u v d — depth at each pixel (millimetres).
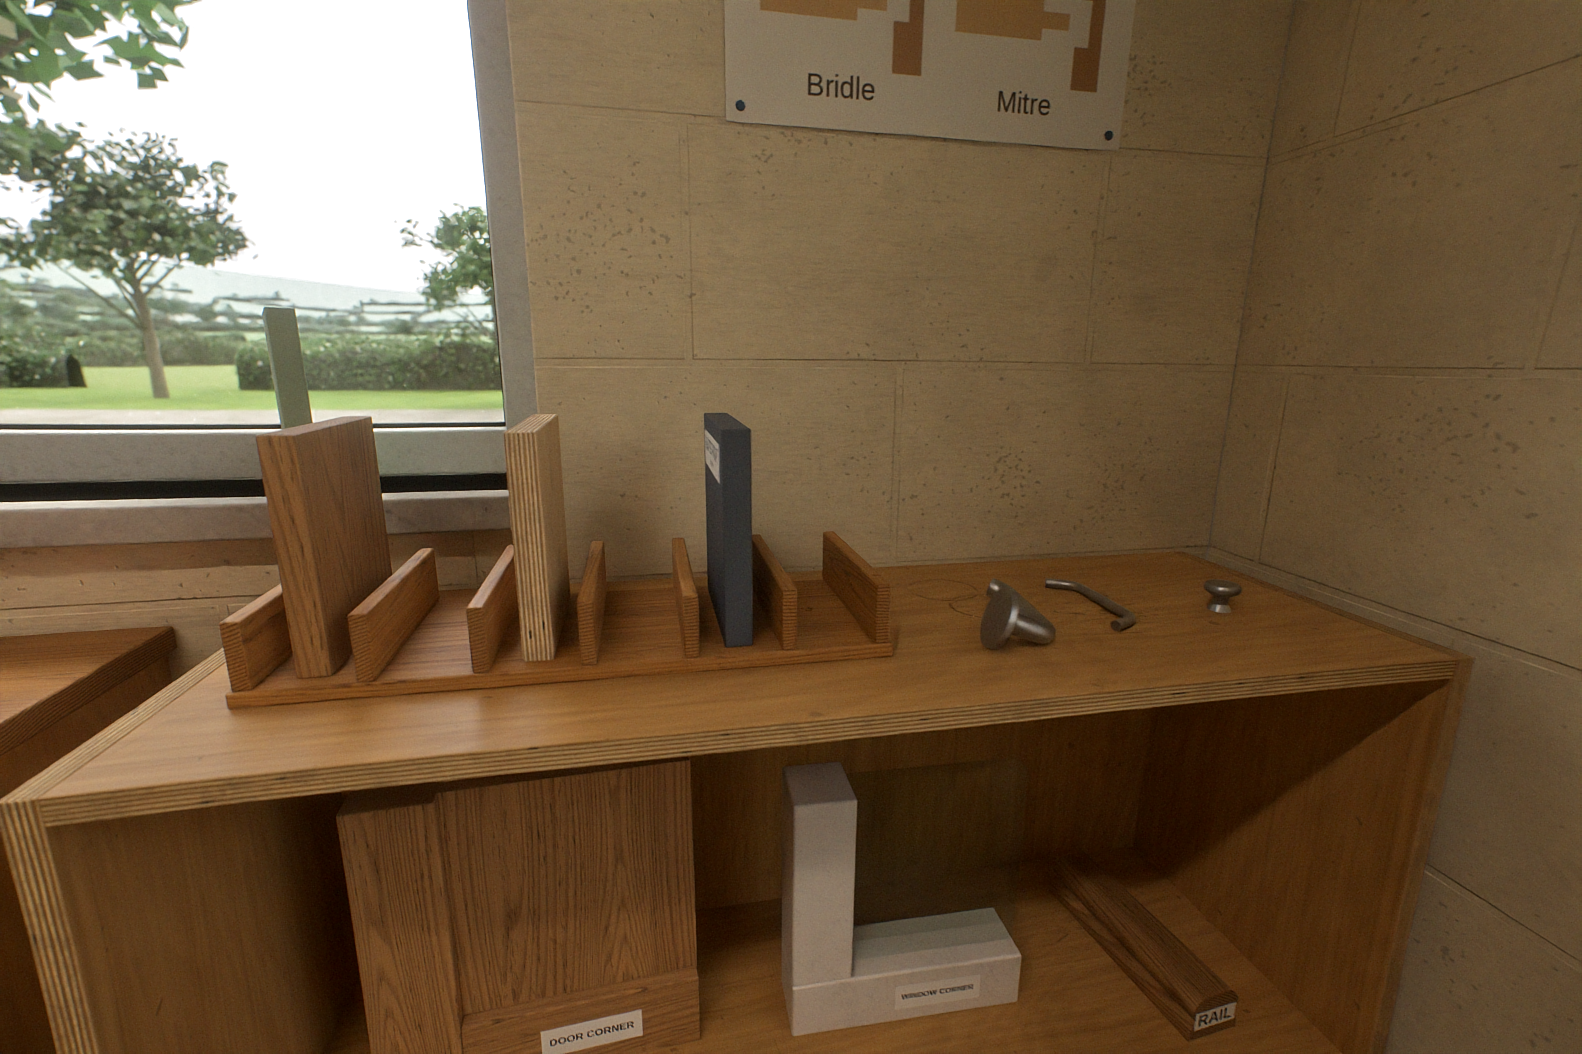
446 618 637
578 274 709
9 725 532
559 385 730
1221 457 917
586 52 667
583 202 695
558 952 679
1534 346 601
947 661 590
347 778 437
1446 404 663
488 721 486
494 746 456
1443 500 668
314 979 703
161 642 687
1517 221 610
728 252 734
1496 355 625
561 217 694
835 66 711
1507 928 641
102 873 448
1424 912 705
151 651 674
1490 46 627
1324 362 775
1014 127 761
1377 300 719
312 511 503
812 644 590
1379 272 716
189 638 713
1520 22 608
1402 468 702
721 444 543
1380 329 717
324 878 728
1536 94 598
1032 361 831
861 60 714
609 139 687
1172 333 860
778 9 688
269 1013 624
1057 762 964
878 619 587
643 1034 709
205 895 542
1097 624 675
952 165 760
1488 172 629
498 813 632
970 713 520
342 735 467
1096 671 574
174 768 431
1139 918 828
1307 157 787
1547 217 592
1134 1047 729
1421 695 637
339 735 467
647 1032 710
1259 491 863
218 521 667
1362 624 683
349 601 559
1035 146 774
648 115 689
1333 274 762
